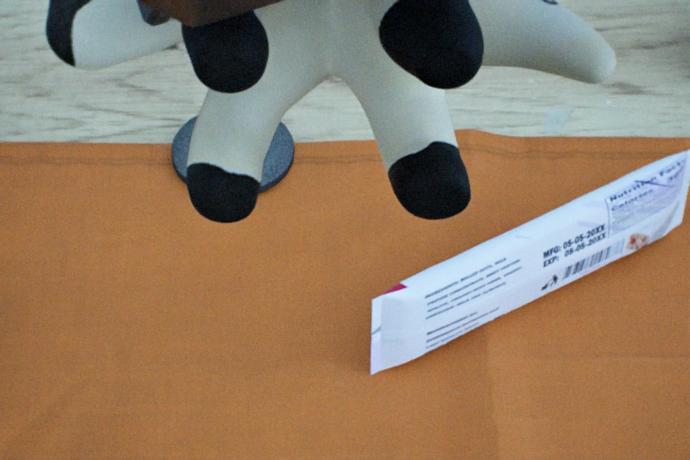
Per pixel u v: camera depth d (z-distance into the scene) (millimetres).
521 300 762
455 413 735
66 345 760
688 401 741
